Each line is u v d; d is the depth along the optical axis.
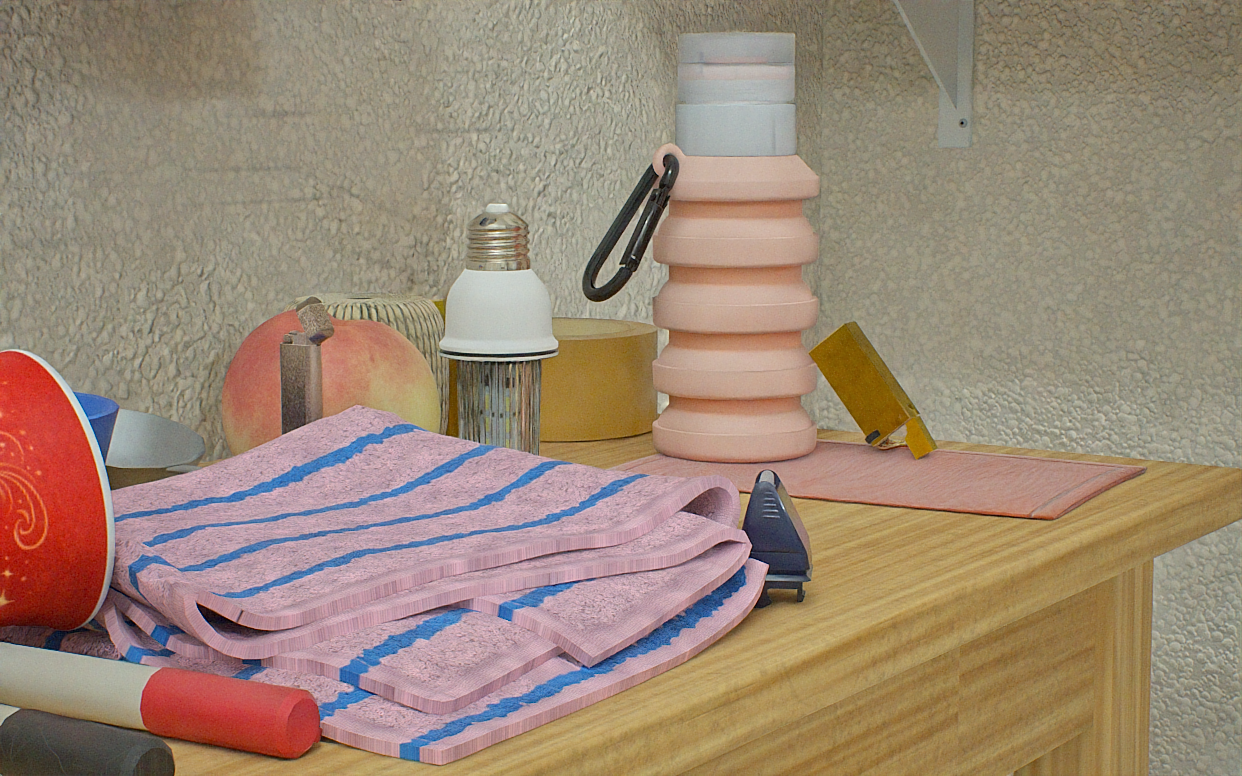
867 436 1.019
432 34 1.174
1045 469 0.993
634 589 0.687
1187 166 1.380
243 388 0.902
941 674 0.854
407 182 1.166
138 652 0.638
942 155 1.466
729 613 0.708
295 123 1.095
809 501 0.937
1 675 0.627
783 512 0.742
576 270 1.294
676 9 1.358
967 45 1.445
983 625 0.800
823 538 0.862
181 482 0.782
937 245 1.475
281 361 0.834
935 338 1.483
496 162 1.226
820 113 1.509
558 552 0.707
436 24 1.176
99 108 0.993
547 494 0.757
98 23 0.990
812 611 0.745
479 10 1.204
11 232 0.959
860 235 1.505
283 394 0.835
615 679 0.645
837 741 0.791
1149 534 0.923
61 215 0.980
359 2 1.126
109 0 0.994
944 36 1.432
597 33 1.294
